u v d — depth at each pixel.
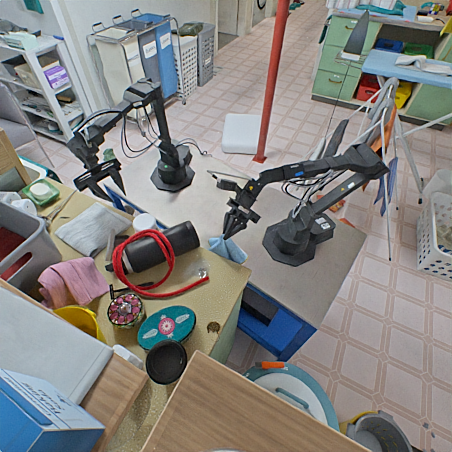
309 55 4.236
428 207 1.902
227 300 0.728
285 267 0.974
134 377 0.329
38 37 2.116
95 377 0.325
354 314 1.604
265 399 0.199
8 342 0.349
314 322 0.849
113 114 0.862
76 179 0.770
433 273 1.757
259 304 1.300
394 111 1.571
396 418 1.285
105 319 0.691
